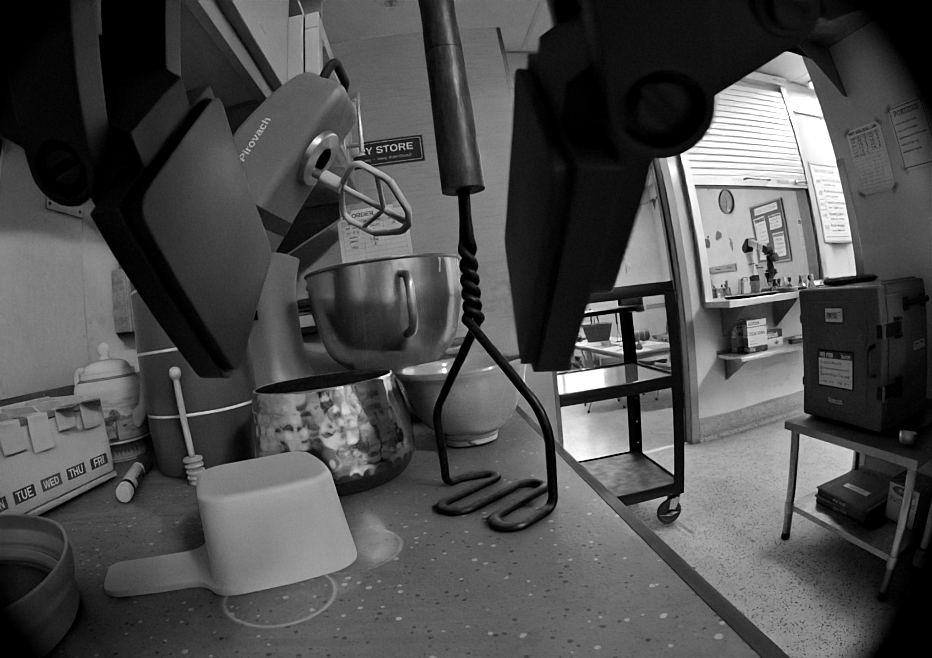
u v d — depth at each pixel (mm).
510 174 78
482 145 1450
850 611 845
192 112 59
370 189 1435
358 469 333
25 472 262
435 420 333
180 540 259
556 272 56
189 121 57
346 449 331
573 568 200
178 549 245
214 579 200
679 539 1700
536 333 67
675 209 2759
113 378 465
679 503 1857
